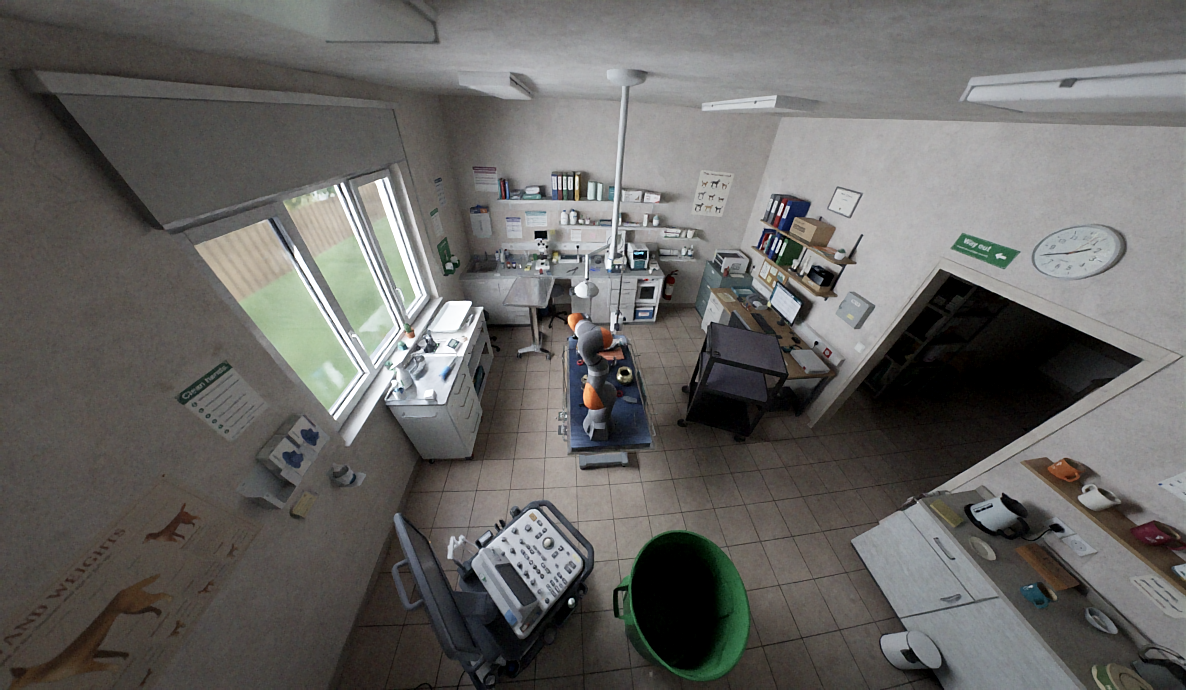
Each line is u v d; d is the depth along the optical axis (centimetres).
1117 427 118.4
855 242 255.3
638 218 407.1
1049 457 139.5
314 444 142.0
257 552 114.8
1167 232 105.3
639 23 69.4
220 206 101.5
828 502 246.5
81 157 69.9
